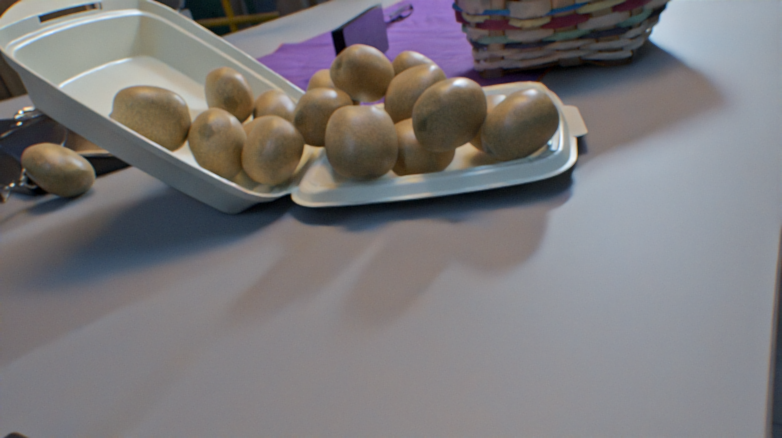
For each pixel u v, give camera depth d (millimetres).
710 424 193
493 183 354
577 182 364
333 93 425
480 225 338
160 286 345
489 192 375
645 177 353
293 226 385
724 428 191
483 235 327
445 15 1077
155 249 393
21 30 390
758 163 343
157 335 299
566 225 320
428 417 215
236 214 422
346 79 451
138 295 340
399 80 413
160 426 239
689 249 279
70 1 440
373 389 233
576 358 228
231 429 229
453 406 217
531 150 356
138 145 378
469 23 631
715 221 297
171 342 291
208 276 345
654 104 460
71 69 437
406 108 406
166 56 524
